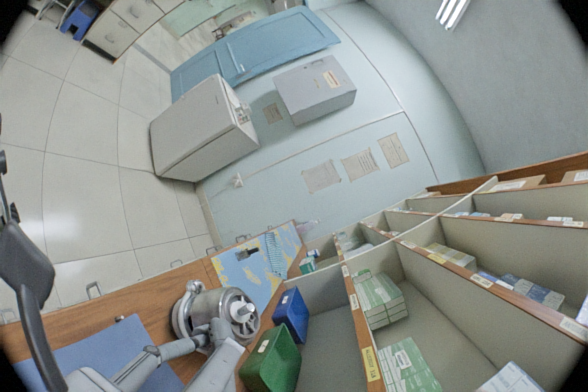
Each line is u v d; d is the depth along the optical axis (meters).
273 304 0.599
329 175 1.665
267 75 1.814
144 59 1.403
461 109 1.399
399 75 1.581
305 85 1.463
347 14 1.698
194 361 0.212
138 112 1.263
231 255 0.500
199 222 1.730
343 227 1.627
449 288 0.324
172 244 1.266
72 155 0.574
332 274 0.742
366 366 0.189
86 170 0.677
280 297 0.670
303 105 1.457
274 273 0.726
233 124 1.198
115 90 0.975
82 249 0.537
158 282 0.242
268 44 1.692
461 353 0.210
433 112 1.511
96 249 0.628
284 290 0.752
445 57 1.204
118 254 0.768
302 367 0.429
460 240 0.542
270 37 1.697
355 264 0.729
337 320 0.635
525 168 0.398
